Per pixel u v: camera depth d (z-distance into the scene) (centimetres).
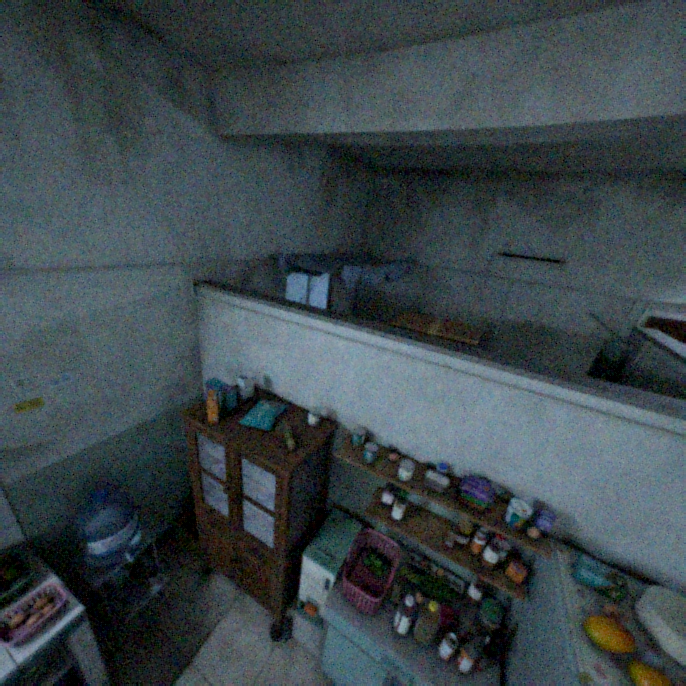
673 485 110.0
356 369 159.7
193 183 179.8
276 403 181.6
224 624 202.5
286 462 140.6
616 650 97.0
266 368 192.7
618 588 110.6
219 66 162.5
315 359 170.9
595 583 114.5
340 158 302.1
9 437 142.0
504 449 134.9
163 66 151.8
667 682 89.2
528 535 124.1
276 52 141.5
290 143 181.0
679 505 111.2
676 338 292.9
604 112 105.6
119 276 160.0
